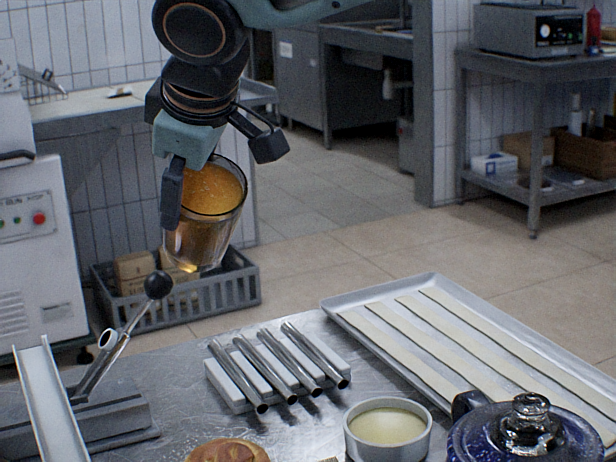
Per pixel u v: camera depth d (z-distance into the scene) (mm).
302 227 3892
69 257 2533
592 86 4337
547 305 2948
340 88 5220
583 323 2789
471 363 969
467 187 4144
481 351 990
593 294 3011
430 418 807
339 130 5809
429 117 3897
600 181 3756
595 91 4360
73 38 3001
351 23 5031
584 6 4125
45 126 2393
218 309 3003
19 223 2414
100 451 831
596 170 3781
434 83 3838
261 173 4826
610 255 3369
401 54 4185
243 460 735
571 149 3915
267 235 3810
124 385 947
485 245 3557
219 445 762
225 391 910
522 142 3945
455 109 3946
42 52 2963
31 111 2602
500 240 3605
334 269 3384
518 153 3994
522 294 3053
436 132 3939
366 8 5108
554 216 3876
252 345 1000
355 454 792
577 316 2844
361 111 5349
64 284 2554
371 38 4414
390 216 3983
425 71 3837
